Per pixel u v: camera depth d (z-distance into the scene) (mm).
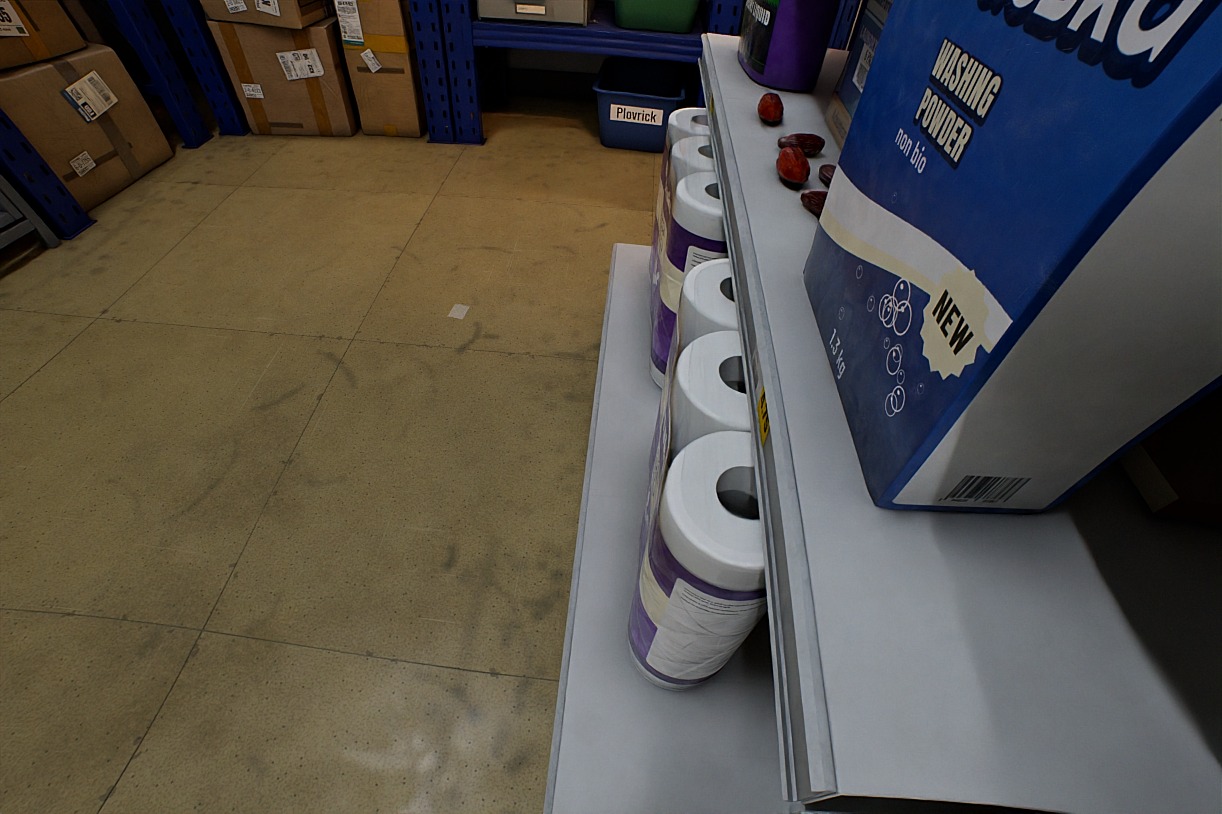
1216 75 115
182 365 1043
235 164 1602
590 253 1353
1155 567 241
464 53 1524
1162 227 140
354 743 646
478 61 1787
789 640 241
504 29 1472
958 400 197
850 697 199
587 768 505
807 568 236
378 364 1072
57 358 1036
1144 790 183
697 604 385
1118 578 236
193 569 775
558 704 545
